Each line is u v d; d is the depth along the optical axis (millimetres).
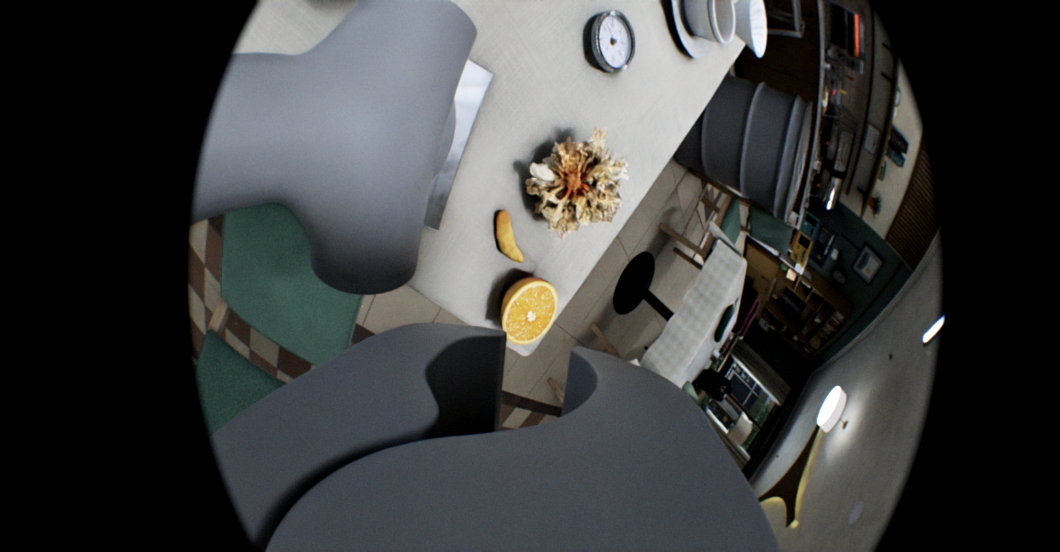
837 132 996
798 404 3910
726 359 5659
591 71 241
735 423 2674
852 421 1277
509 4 164
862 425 1007
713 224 1251
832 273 2192
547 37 198
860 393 1338
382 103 58
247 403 138
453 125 177
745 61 1350
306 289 322
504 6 163
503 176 244
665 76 297
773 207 982
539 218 292
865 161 950
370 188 68
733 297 1194
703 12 213
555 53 211
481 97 187
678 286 2469
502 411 1669
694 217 2071
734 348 5493
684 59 300
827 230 1759
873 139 720
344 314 401
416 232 102
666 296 2384
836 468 1163
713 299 1152
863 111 710
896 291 917
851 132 843
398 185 78
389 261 88
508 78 200
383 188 73
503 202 257
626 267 1742
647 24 242
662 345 1227
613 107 278
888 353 905
